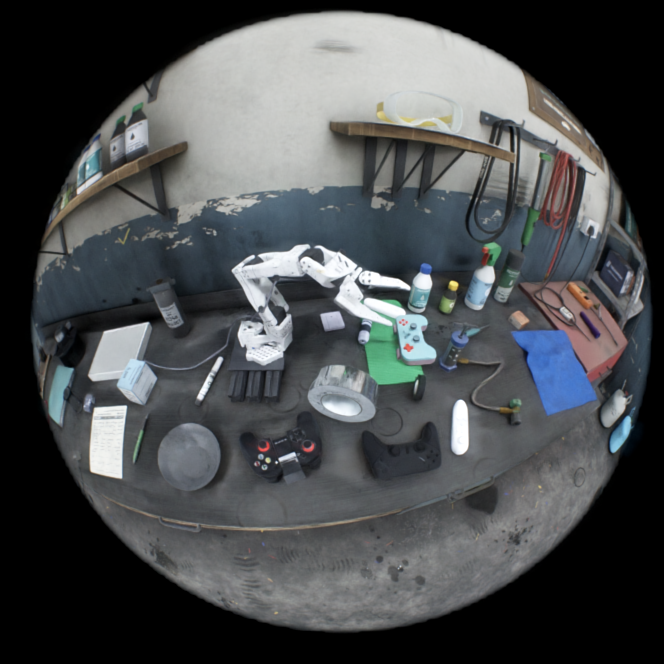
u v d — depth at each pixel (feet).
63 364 1.712
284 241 2.277
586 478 3.099
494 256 2.275
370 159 1.861
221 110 1.368
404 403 1.878
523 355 2.208
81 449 1.202
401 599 2.224
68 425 1.303
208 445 1.532
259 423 1.727
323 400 1.679
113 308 2.282
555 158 1.818
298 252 1.356
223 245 2.172
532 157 1.907
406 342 2.156
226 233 2.101
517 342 2.330
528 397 1.860
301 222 2.183
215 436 1.619
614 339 2.301
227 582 2.278
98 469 1.152
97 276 1.959
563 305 2.787
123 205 1.614
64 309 2.009
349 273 1.384
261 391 1.889
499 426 1.694
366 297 2.775
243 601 1.968
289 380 2.007
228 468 1.461
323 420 1.772
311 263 1.286
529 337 2.368
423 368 2.115
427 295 2.476
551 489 3.302
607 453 3.282
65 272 1.722
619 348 2.217
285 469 1.344
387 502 1.352
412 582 2.502
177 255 2.117
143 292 2.272
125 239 1.832
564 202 2.317
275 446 1.518
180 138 1.421
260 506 1.300
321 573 2.711
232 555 2.764
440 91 1.471
